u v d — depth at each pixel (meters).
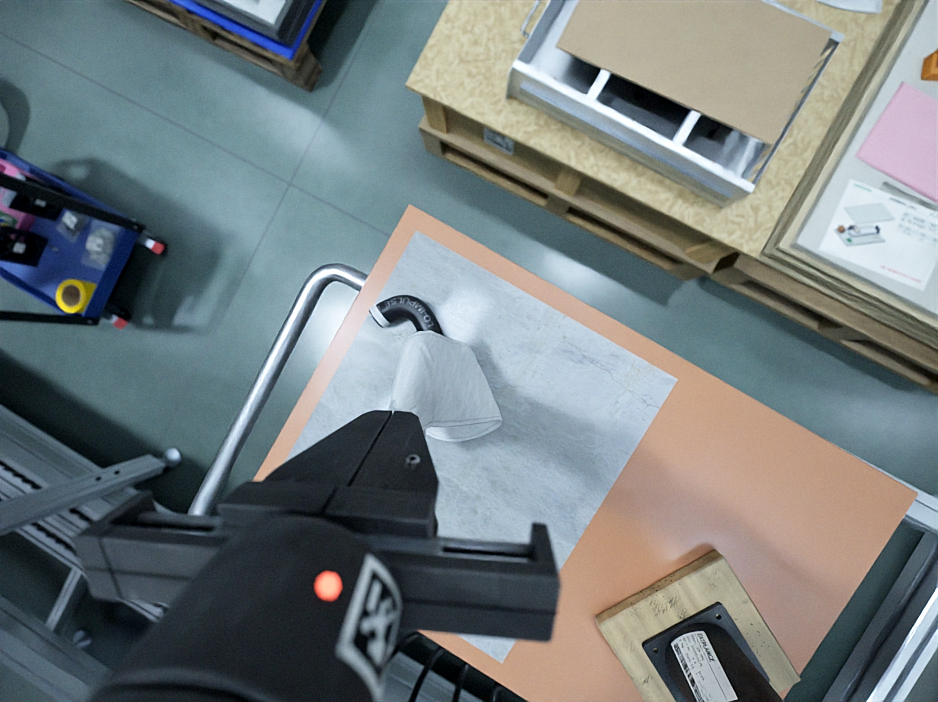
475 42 0.880
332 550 0.081
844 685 0.341
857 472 0.313
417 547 0.099
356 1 1.208
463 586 0.092
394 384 0.216
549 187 1.035
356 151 1.210
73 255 1.163
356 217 1.211
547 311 0.332
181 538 0.096
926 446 1.082
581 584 0.331
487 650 0.337
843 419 1.100
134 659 0.058
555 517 0.332
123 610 1.283
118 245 1.107
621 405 0.327
